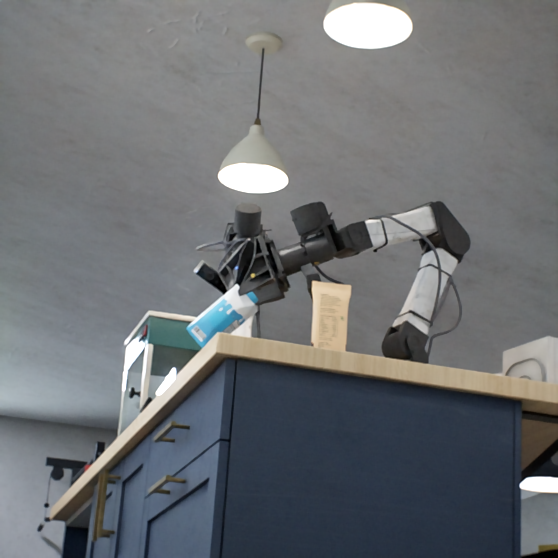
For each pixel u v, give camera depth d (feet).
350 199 18.610
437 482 8.606
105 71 15.677
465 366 25.474
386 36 11.586
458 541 8.533
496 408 8.868
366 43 11.622
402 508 8.491
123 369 27.168
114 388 28.549
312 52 14.960
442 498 8.585
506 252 20.048
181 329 13.900
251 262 9.884
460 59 14.903
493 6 13.880
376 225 9.759
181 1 14.163
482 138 16.643
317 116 16.372
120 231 20.261
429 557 8.450
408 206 18.706
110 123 16.916
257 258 9.451
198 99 16.164
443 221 9.986
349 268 21.081
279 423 8.424
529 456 10.339
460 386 8.767
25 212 19.811
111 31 14.829
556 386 8.961
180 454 9.264
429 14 14.090
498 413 8.861
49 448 31.427
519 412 8.908
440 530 8.520
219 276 10.111
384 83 15.508
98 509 11.355
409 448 8.618
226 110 16.380
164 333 13.837
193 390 9.197
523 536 34.094
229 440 8.336
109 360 26.638
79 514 13.559
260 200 18.841
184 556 8.805
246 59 15.198
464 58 14.878
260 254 9.446
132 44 15.059
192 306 23.270
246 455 8.307
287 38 14.716
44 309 23.935
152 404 10.030
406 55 14.893
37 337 25.515
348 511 8.387
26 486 31.042
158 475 9.847
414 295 9.836
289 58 15.115
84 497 13.045
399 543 8.421
